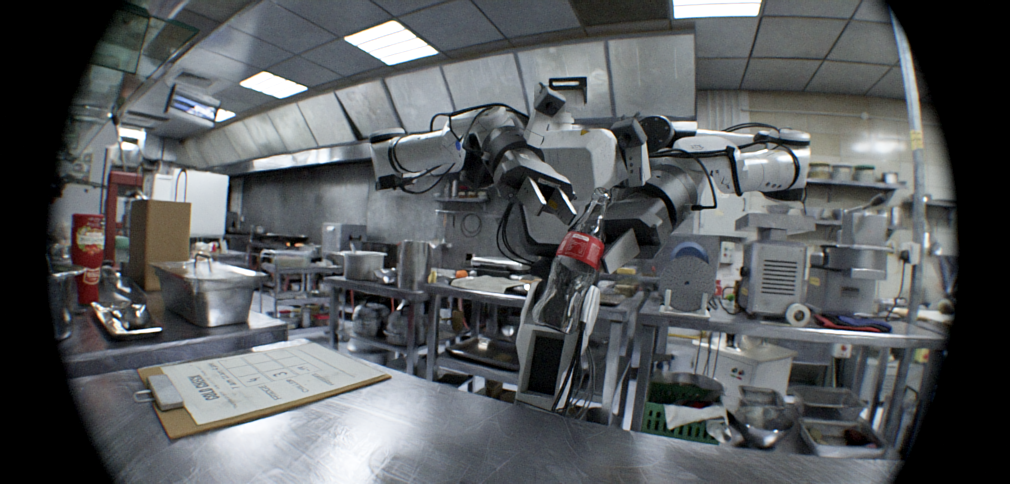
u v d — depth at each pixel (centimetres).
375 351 198.9
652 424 129.9
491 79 306.0
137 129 487.1
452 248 436.3
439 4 223.4
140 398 34.3
